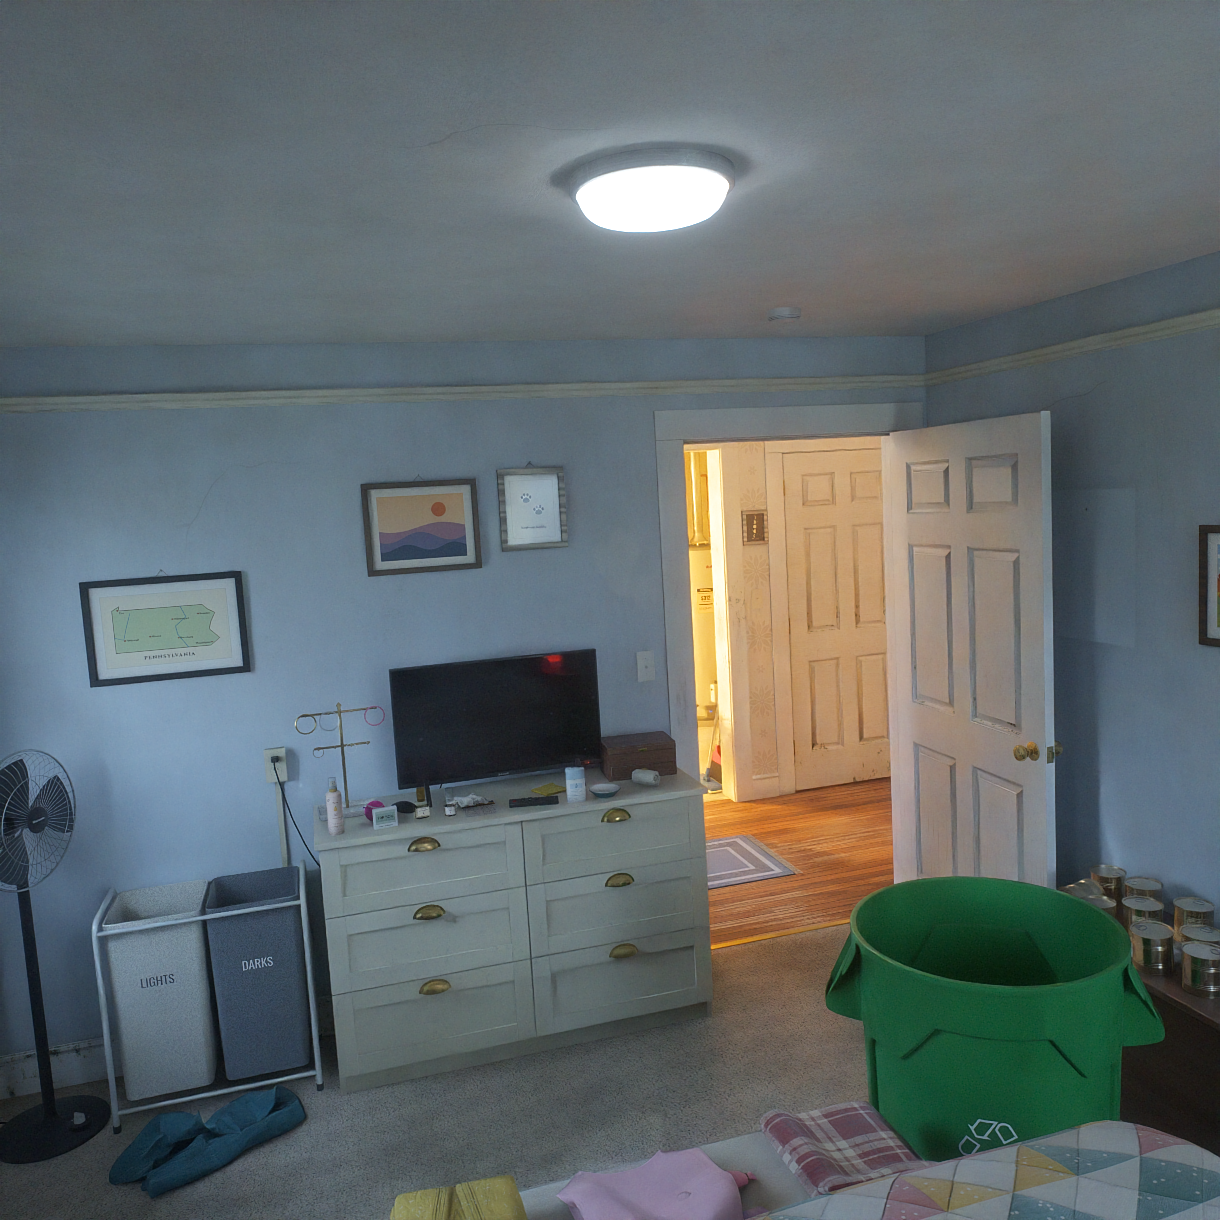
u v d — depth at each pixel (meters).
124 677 3.323
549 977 3.369
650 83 1.416
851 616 6.146
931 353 4.048
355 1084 3.244
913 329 3.896
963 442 3.586
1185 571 2.961
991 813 3.609
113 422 3.261
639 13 1.208
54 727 3.285
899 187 1.990
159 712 3.373
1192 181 2.067
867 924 2.596
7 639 3.225
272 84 1.347
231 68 1.292
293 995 3.239
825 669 6.128
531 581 3.699
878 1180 1.669
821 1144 2.088
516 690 3.549
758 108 1.532
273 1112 3.138
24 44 1.196
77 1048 3.368
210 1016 3.221
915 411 4.081
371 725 3.419
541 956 3.359
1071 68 1.449
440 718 3.481
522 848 3.306
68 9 1.121
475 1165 2.849
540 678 3.571
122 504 3.289
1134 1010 2.273
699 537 8.039
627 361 3.734
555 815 3.316
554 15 1.200
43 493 3.220
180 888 3.382
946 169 1.891
